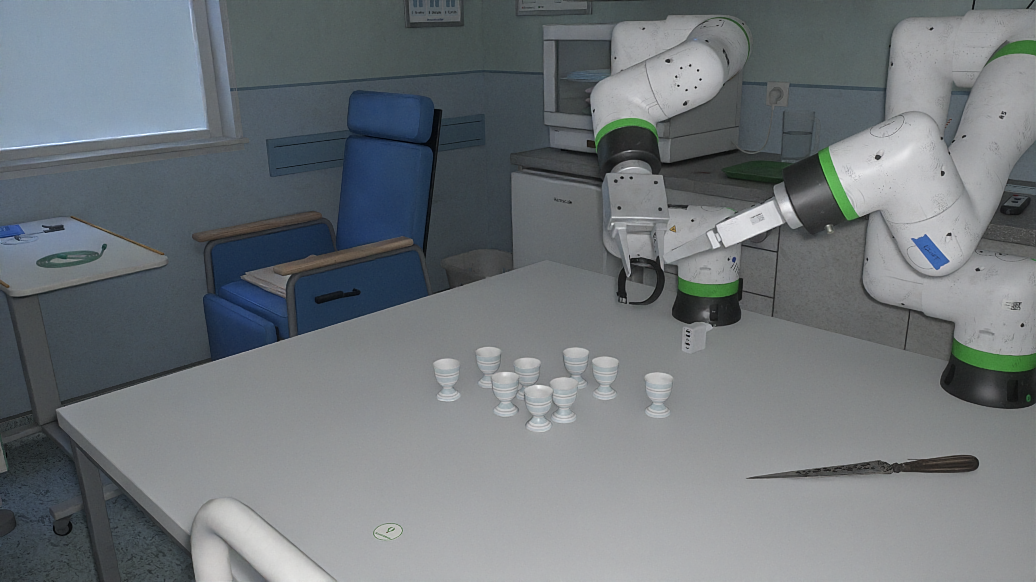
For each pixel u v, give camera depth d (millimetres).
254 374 1633
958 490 1192
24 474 2719
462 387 1557
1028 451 1293
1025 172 2439
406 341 1785
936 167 1034
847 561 1043
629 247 1859
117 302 3055
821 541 1083
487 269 4141
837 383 1543
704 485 1217
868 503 1165
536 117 3839
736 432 1370
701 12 3092
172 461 1313
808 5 2793
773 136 2996
